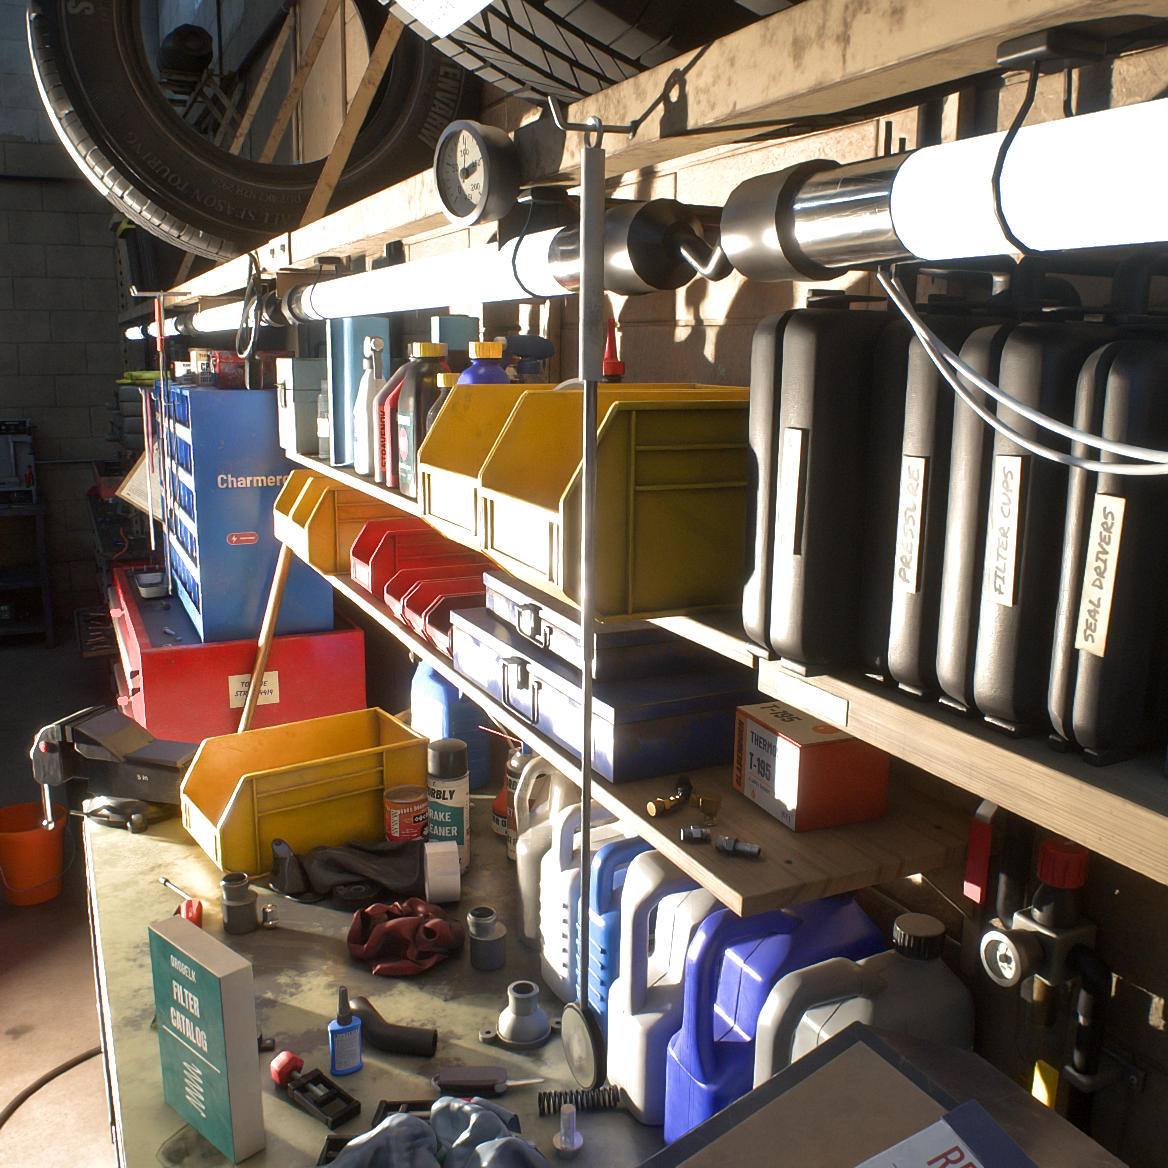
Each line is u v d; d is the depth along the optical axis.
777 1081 0.400
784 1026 0.976
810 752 1.008
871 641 0.745
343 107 2.946
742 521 0.962
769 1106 0.387
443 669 1.563
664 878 1.192
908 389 0.693
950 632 0.682
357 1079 1.301
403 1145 1.074
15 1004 3.053
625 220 0.661
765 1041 0.987
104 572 5.306
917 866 0.978
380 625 3.035
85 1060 2.818
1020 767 0.624
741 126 0.576
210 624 2.515
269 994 1.472
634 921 1.205
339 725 2.055
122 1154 1.170
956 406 0.664
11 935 3.418
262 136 3.964
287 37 3.312
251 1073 1.153
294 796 1.815
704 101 0.571
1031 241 0.408
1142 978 0.910
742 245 0.552
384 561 1.914
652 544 0.930
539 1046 1.371
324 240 1.339
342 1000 1.294
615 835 1.492
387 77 2.169
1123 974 0.927
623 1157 1.178
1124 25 0.381
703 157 1.415
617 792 1.112
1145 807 0.552
